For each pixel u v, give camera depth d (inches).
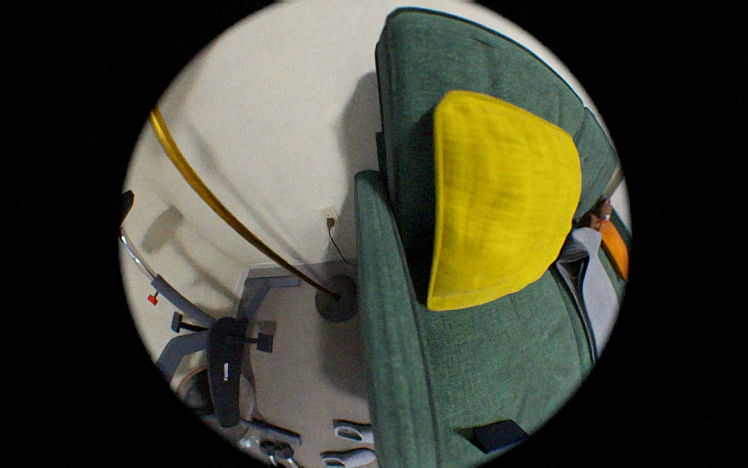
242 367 17.73
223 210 6.73
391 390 4.00
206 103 5.37
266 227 22.35
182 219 15.35
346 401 15.63
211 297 20.41
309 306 27.90
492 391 5.72
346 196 19.75
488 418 4.01
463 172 5.15
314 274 32.86
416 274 14.21
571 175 3.54
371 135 13.25
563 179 3.63
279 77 6.82
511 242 5.26
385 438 2.52
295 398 15.28
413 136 6.83
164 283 6.65
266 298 29.29
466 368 7.67
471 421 4.37
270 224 21.92
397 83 4.87
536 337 7.40
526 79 2.86
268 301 28.79
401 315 6.12
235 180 13.91
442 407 6.14
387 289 6.82
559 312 7.53
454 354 8.69
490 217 5.50
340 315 25.82
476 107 3.98
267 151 12.39
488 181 4.70
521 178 4.05
